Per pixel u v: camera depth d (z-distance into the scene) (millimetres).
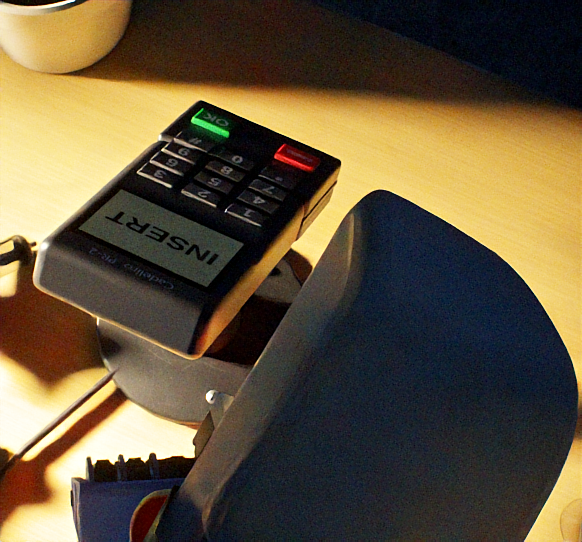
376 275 297
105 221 685
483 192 860
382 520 298
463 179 863
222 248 691
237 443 342
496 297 315
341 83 886
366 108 880
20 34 836
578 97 1945
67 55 866
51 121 882
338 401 291
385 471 296
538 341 309
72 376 827
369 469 295
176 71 892
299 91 885
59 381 826
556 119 875
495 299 314
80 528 430
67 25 817
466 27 1985
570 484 799
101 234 676
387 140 873
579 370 821
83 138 878
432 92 883
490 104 879
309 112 880
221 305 661
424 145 871
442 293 302
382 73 888
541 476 300
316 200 761
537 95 881
